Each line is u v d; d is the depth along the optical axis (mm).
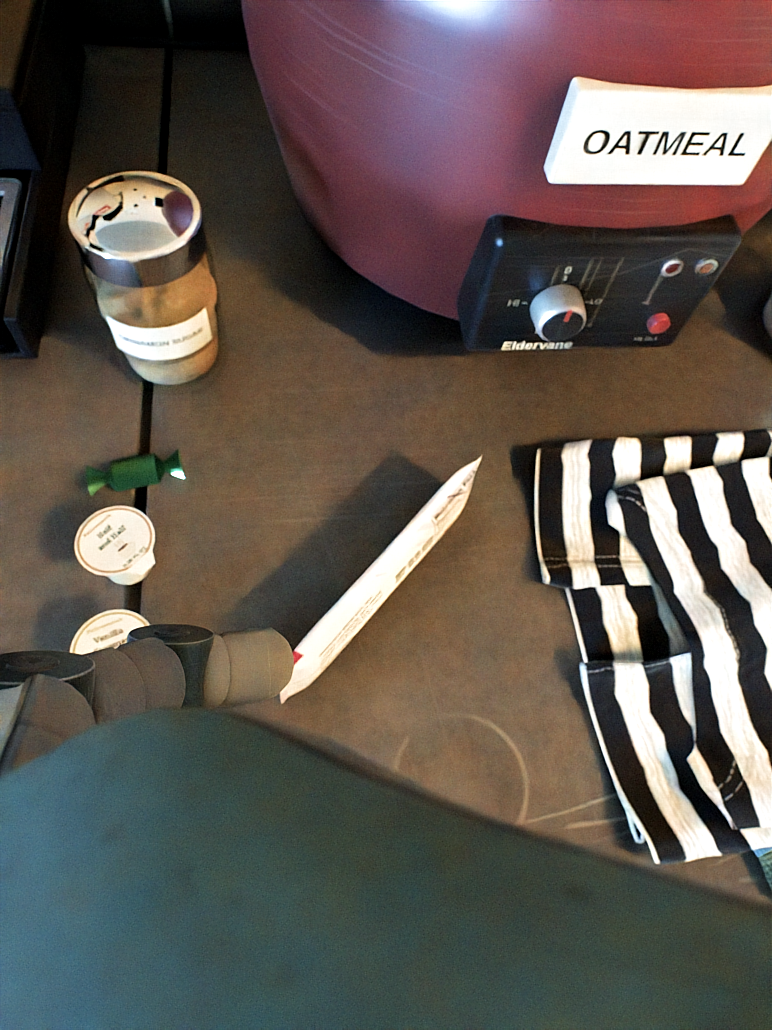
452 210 324
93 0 545
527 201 310
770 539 360
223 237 468
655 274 340
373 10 270
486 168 300
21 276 384
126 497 369
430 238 348
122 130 511
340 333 438
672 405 435
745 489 371
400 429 407
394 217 348
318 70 309
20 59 398
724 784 307
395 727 326
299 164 381
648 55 253
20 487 367
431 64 273
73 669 95
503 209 315
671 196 309
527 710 335
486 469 399
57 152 453
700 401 439
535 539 380
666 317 366
